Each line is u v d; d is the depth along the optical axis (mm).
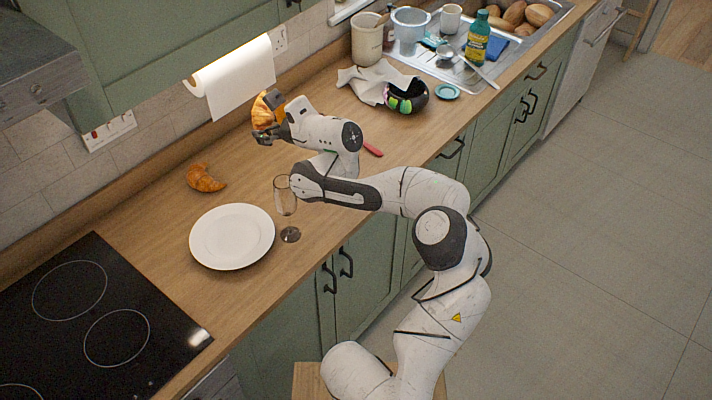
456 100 1909
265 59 1414
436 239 958
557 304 2381
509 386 2130
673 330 2297
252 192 1606
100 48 968
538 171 2942
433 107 1882
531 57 2093
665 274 2490
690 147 3076
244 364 1437
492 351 2230
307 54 1939
